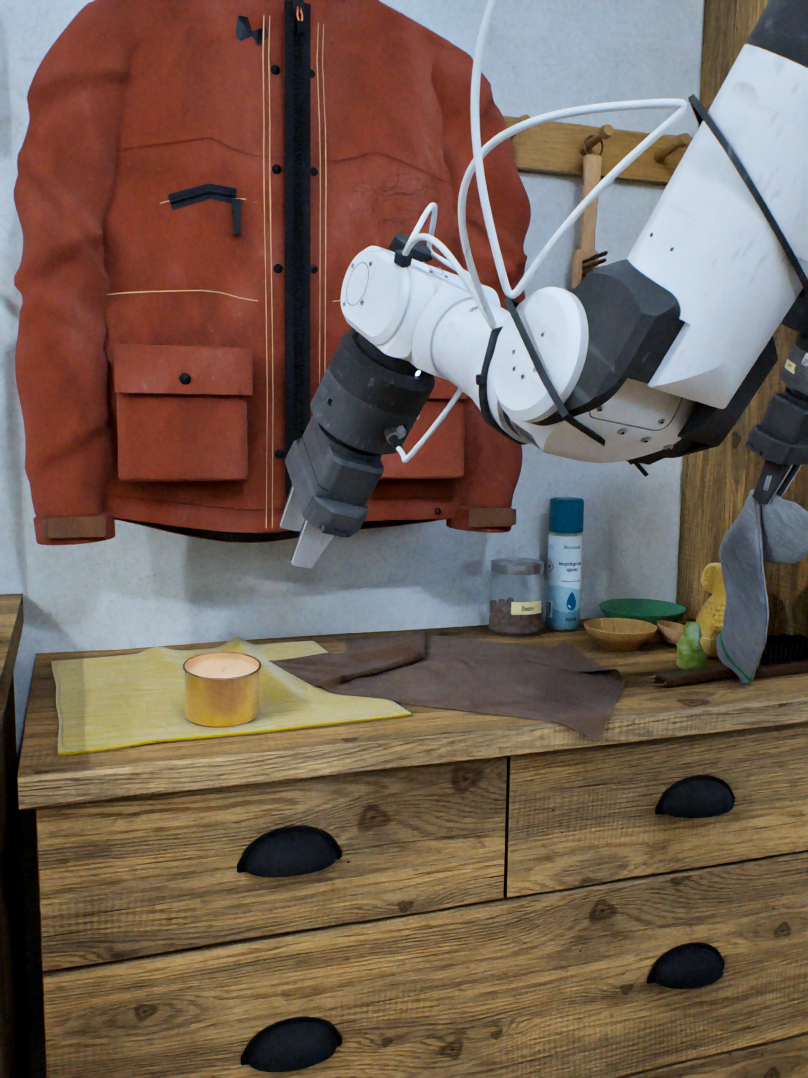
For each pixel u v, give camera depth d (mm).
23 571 1287
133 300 1128
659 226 519
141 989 942
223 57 1125
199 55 1117
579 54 1440
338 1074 1020
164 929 941
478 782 1029
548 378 544
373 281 759
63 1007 920
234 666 1041
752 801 1147
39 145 1074
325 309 1187
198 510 1178
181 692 1123
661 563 1596
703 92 1496
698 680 1187
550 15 1419
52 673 1202
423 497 1267
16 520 1276
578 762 1065
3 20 1199
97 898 917
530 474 1502
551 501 1453
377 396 807
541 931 1077
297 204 1145
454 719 1043
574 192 1465
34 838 1335
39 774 876
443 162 1226
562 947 1089
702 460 1528
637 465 662
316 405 840
